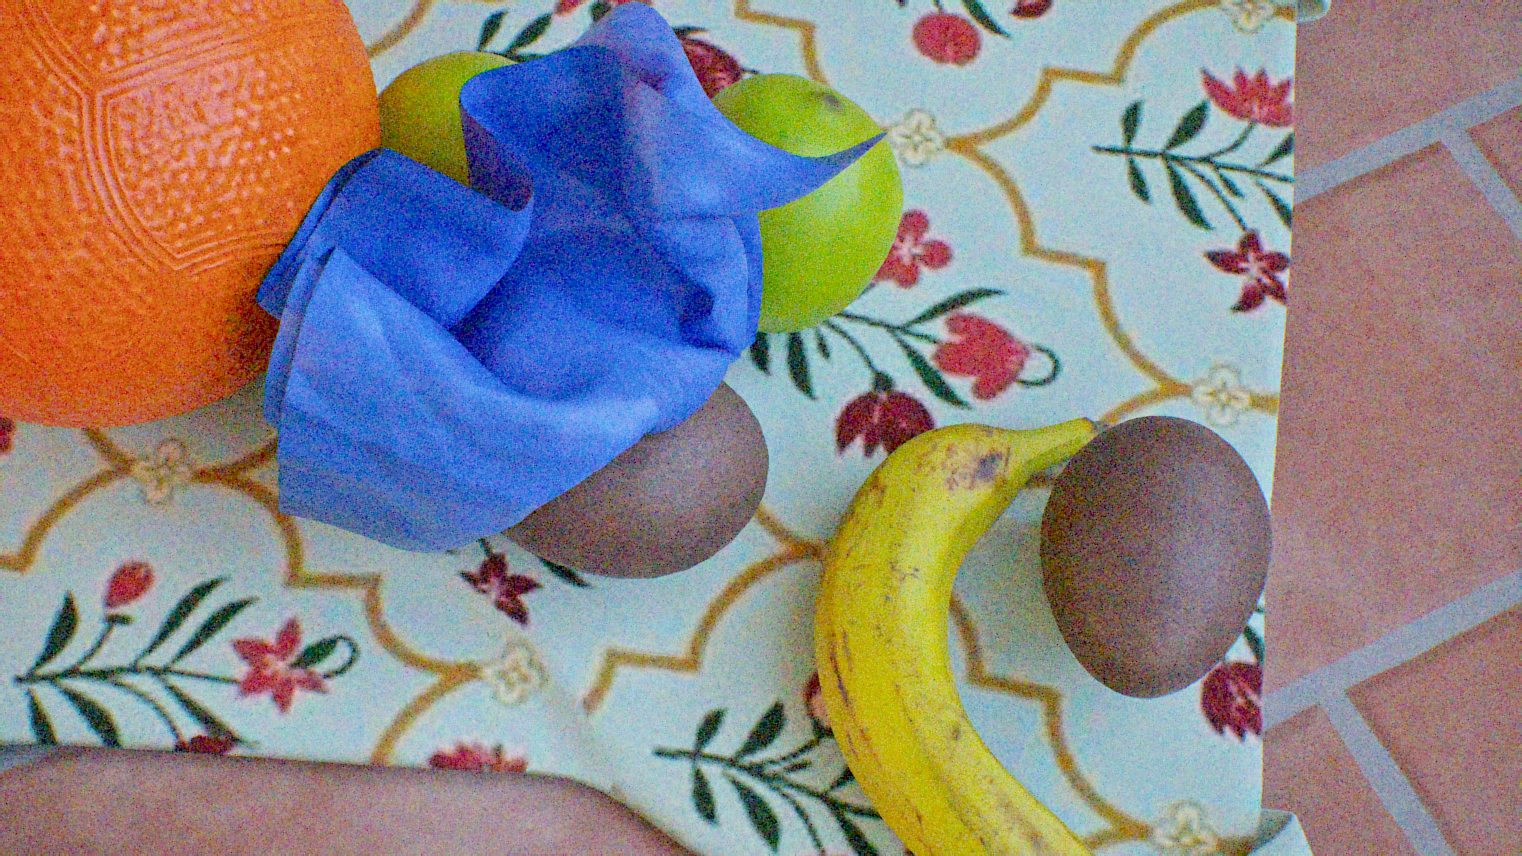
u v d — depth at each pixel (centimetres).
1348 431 67.5
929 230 68.5
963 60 71.3
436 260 57.1
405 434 54.5
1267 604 64.8
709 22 71.7
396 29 71.3
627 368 55.5
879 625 59.0
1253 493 59.3
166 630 61.8
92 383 56.5
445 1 71.8
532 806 61.4
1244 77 71.6
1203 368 66.7
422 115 61.4
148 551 62.8
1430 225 71.0
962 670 62.0
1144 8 72.7
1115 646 57.8
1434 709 63.5
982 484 62.1
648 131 54.8
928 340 66.7
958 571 63.3
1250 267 68.4
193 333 56.2
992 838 56.5
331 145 57.1
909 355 66.4
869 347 66.5
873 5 72.2
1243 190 69.5
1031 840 56.6
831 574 60.2
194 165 54.0
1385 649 64.3
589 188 59.5
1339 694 63.6
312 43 56.8
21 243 53.4
